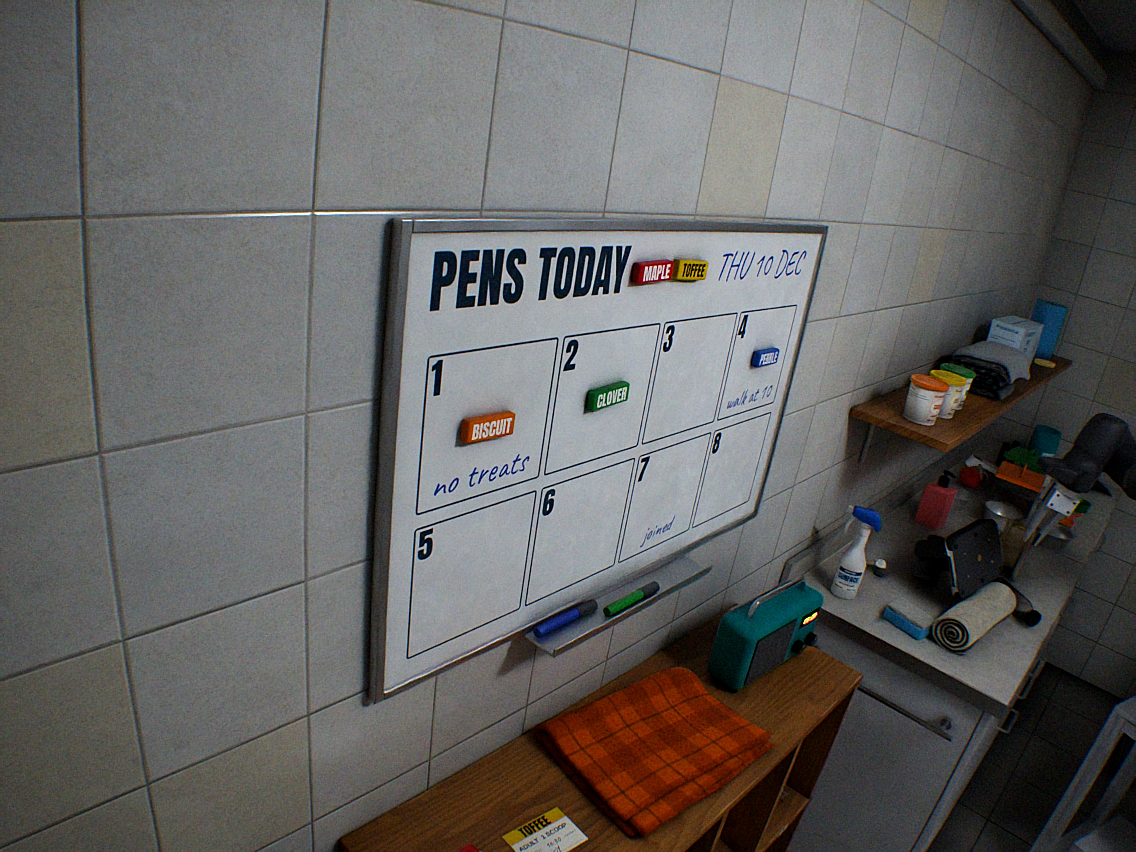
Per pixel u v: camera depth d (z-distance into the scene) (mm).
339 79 660
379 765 1048
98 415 614
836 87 1276
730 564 1654
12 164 503
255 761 877
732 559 1652
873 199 1536
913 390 1788
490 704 1190
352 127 688
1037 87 2150
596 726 1288
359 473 843
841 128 1337
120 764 741
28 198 519
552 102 846
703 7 963
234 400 703
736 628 1409
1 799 657
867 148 1439
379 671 952
